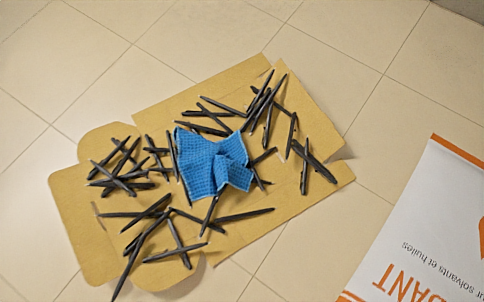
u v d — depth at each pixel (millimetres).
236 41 912
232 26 932
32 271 694
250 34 920
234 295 673
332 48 900
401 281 588
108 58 895
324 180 758
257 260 698
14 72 881
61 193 700
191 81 865
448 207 633
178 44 910
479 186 653
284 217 727
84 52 903
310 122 785
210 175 718
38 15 953
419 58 885
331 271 688
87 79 870
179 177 763
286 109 823
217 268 693
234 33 922
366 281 601
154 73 875
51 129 817
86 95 852
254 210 725
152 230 690
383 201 742
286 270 690
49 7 964
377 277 598
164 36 921
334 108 831
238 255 702
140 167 746
